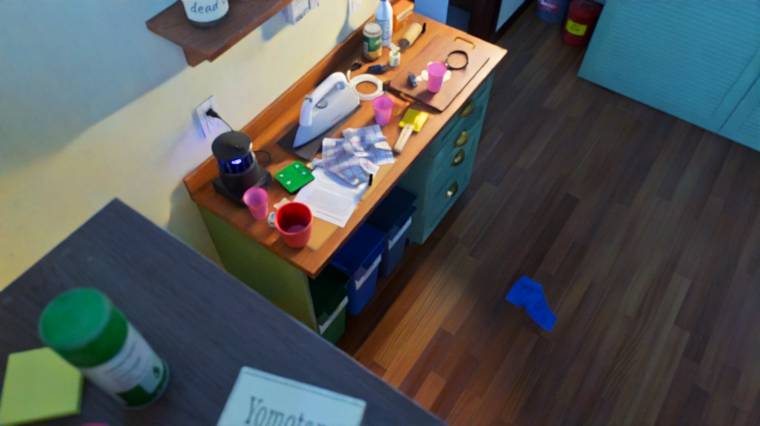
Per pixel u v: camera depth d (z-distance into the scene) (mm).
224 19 1256
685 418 2190
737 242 2660
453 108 1891
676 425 2175
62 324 462
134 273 677
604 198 2804
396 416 583
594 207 2771
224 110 1629
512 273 2554
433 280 2530
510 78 3308
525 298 2475
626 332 2393
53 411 573
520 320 2421
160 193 1571
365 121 1853
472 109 2055
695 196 2815
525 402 2220
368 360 2313
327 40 1905
